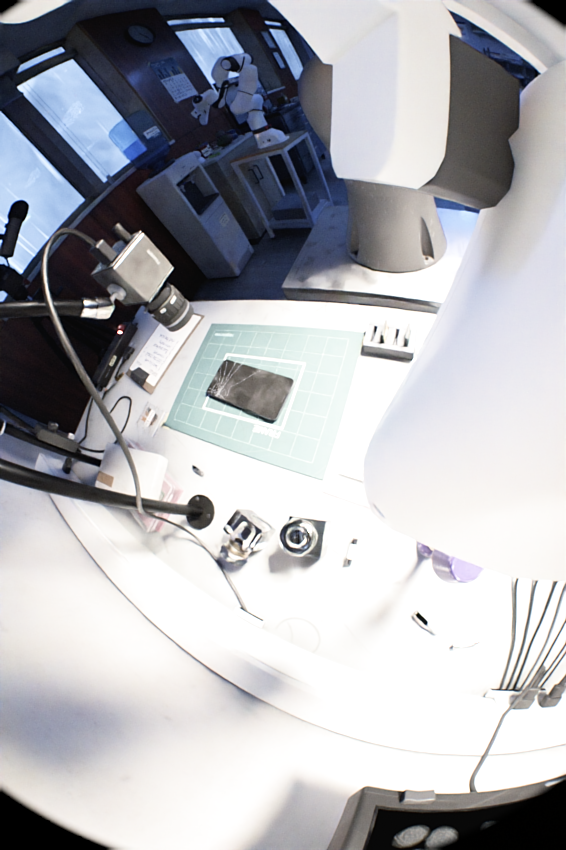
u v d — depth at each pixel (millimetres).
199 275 2027
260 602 324
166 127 1238
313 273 564
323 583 308
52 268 1057
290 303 525
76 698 98
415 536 67
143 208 1417
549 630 140
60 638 163
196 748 99
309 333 473
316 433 396
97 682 134
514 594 193
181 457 478
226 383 489
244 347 520
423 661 207
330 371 427
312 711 165
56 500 460
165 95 1061
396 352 383
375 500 67
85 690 114
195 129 1440
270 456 409
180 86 1094
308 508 359
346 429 384
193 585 369
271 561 346
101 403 166
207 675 224
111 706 112
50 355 1191
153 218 1513
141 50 630
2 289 540
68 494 211
